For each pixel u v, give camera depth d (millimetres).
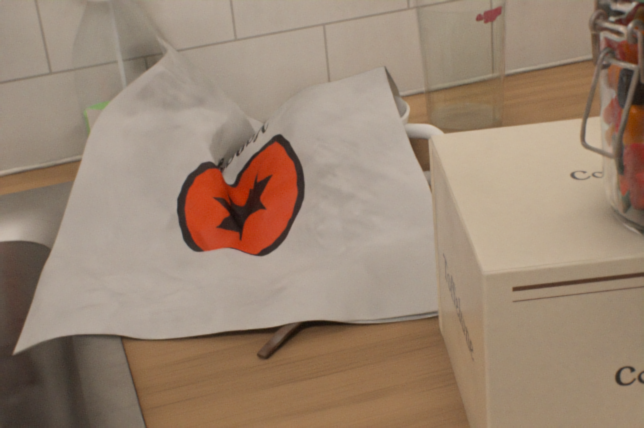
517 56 1029
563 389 516
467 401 584
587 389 517
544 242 504
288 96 981
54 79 918
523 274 488
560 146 592
